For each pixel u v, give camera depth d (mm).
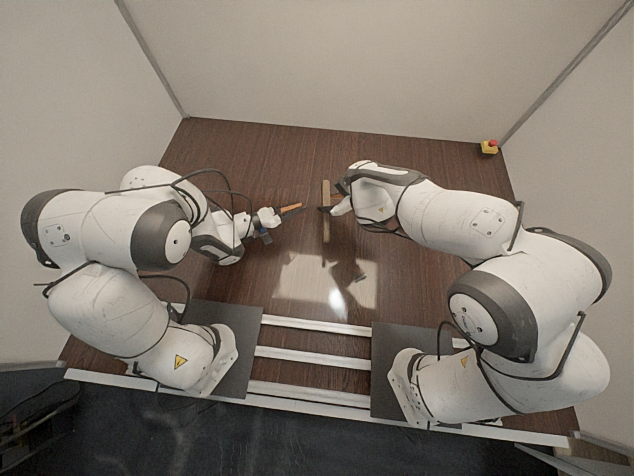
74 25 794
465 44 931
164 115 1253
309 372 850
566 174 932
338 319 929
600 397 741
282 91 1198
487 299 280
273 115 1334
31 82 701
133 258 328
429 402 476
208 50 1062
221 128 1366
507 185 1216
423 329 883
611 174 779
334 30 940
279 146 1312
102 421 1396
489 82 1046
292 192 1182
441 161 1280
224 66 1118
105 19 894
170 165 1246
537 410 343
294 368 855
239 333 870
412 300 963
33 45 696
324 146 1316
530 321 265
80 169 866
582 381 280
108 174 977
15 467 1302
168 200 385
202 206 525
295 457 1338
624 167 745
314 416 1421
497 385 367
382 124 1305
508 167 1251
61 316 312
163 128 1256
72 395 1449
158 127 1220
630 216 717
